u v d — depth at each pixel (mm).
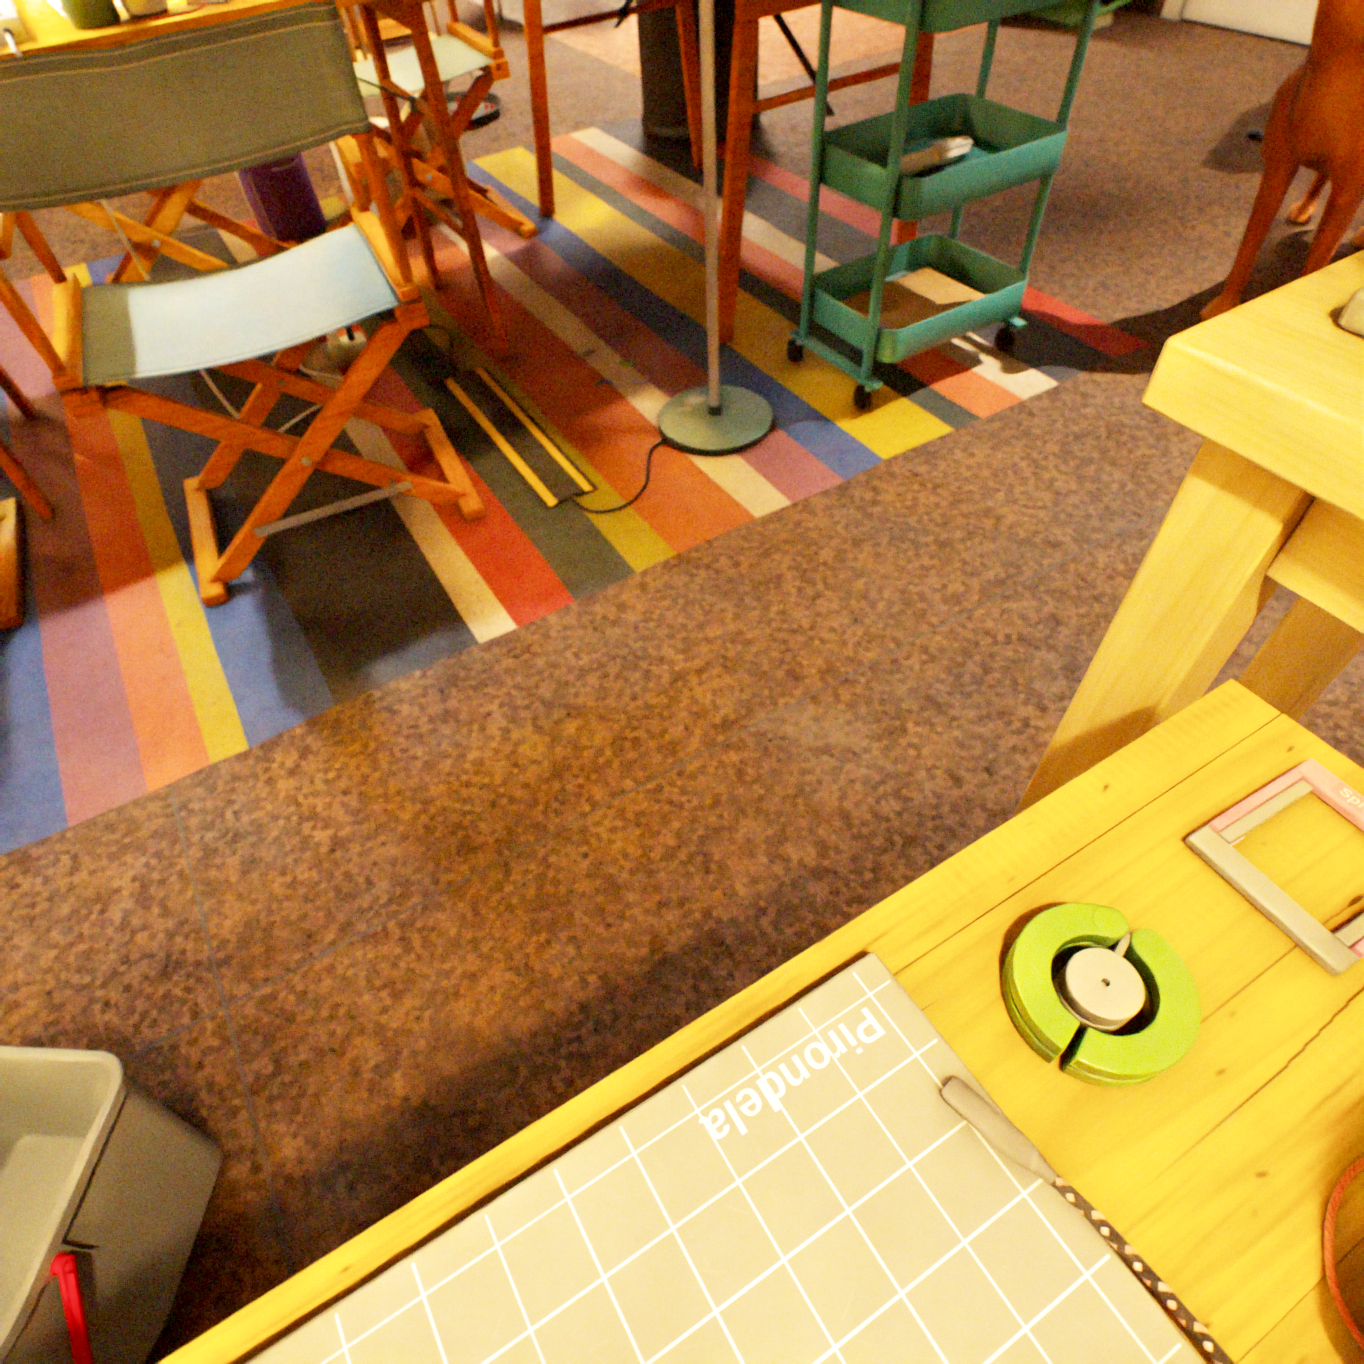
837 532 1617
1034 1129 297
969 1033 319
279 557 1670
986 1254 260
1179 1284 267
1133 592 511
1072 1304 251
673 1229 269
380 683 1439
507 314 2265
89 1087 858
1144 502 1619
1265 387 375
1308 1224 275
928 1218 267
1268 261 2196
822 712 1342
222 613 1575
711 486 1732
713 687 1389
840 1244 264
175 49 1051
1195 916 343
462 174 1811
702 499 1707
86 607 1609
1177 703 543
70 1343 748
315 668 1470
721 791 1259
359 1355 253
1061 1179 266
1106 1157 291
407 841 1236
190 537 1728
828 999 313
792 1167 278
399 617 1540
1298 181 2495
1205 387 398
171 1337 872
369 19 1853
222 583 1595
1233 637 508
